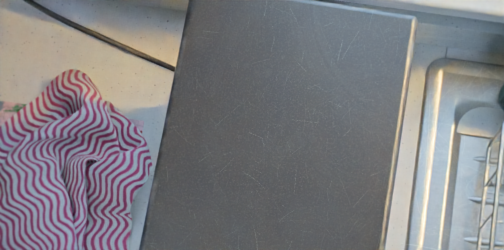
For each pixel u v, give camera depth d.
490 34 1.268
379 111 0.955
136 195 1.284
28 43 1.336
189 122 0.956
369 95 0.959
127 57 1.328
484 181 1.260
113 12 1.344
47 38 1.337
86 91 1.276
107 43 1.334
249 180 0.942
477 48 1.313
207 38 0.976
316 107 0.957
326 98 0.959
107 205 1.245
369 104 0.957
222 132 0.953
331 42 0.972
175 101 0.961
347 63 0.967
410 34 0.973
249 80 0.965
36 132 1.257
